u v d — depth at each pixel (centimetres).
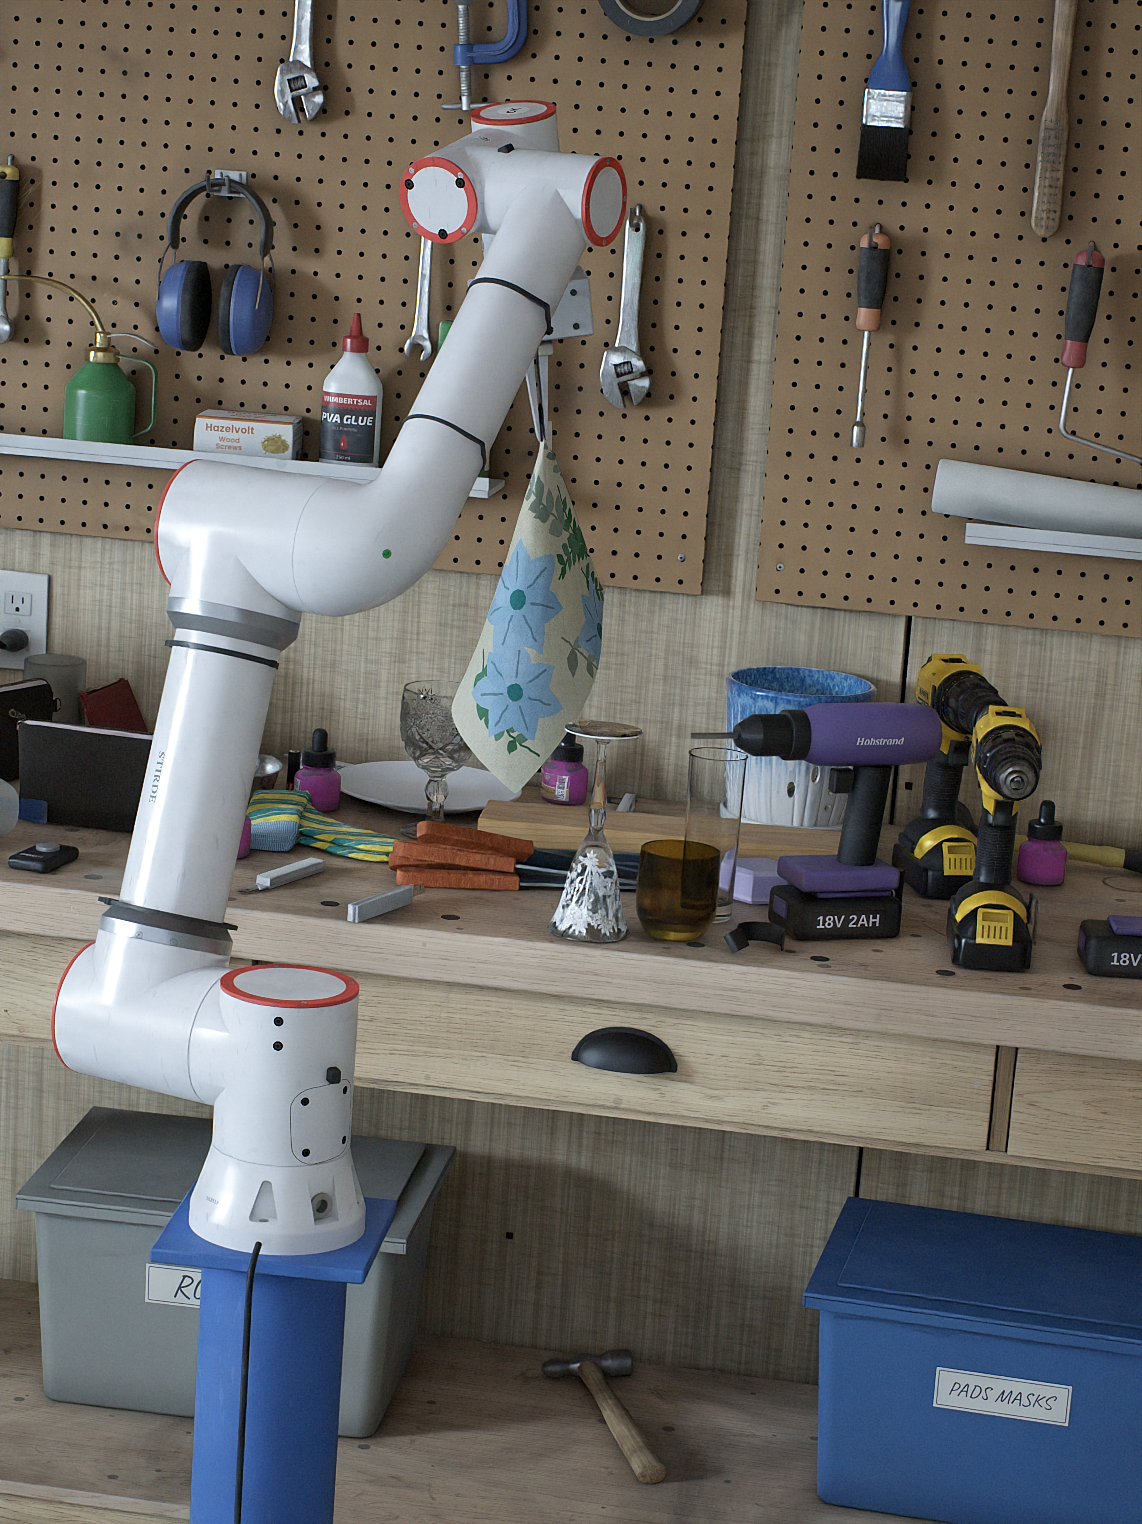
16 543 402.8
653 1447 381.1
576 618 337.5
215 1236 291.2
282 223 387.4
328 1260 289.4
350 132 384.1
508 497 389.4
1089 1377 358.6
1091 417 376.7
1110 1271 372.9
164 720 298.3
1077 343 370.6
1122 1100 332.6
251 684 297.9
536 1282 410.4
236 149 386.6
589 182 306.5
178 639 299.1
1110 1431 359.7
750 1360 407.8
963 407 378.9
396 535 292.4
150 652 402.7
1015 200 373.4
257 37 383.7
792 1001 330.3
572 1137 405.9
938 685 358.9
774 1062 337.7
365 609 296.7
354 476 381.8
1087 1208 397.2
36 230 392.4
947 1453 364.4
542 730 336.2
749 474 386.7
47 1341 379.8
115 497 397.1
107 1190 376.0
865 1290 363.6
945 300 376.9
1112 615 380.7
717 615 390.6
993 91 371.5
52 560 402.4
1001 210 373.9
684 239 380.3
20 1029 350.3
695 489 385.7
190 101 386.4
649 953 332.4
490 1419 385.4
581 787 390.0
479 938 334.4
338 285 387.8
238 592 295.9
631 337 381.2
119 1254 375.5
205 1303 295.6
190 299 382.8
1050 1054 332.9
